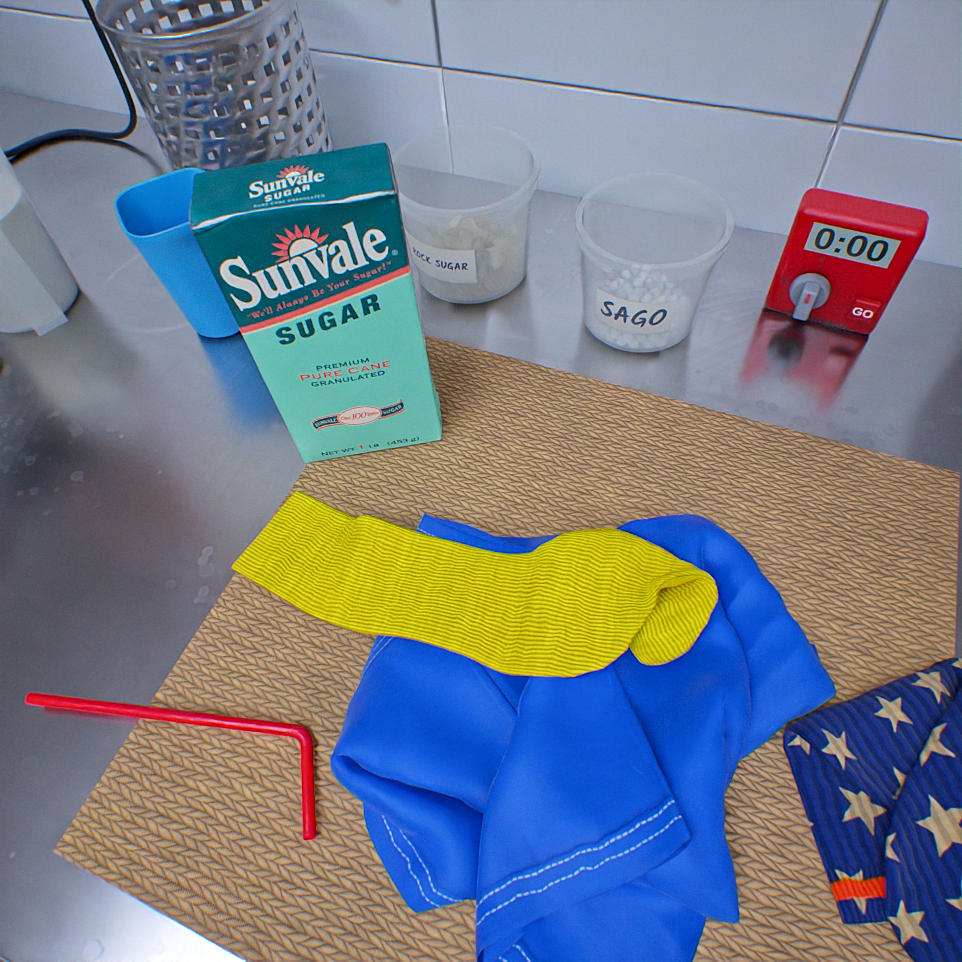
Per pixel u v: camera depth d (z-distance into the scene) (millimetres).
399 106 581
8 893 309
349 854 304
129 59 433
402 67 552
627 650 340
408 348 362
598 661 314
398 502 408
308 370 360
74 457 450
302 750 325
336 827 311
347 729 307
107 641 375
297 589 377
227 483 430
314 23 552
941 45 405
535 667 317
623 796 283
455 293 513
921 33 404
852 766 298
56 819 325
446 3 499
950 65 411
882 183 479
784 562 370
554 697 312
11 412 477
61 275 523
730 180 520
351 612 363
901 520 379
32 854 317
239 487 428
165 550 405
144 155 658
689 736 290
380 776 298
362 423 400
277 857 306
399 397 389
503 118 554
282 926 291
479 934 270
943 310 473
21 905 306
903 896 274
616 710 313
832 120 460
